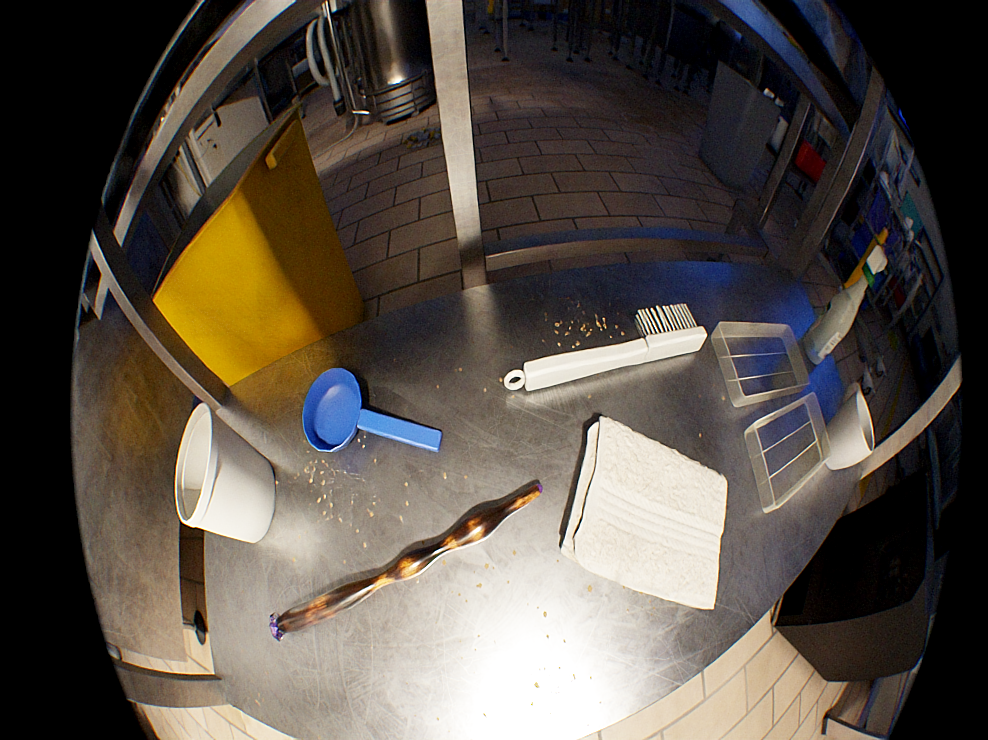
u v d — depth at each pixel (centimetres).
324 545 25.2
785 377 32.2
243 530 21.2
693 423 29.7
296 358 33.1
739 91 66.9
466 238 35.1
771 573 23.1
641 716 41.2
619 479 25.2
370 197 94.2
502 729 20.0
